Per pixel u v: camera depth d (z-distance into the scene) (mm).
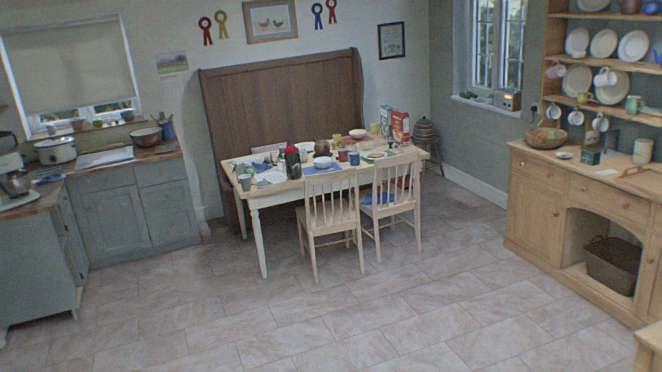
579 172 3052
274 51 4712
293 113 4914
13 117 4136
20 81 4110
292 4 4605
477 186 4939
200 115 4672
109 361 3128
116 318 3563
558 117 3463
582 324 3020
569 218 3306
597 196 2988
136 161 4006
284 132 4948
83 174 3897
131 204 4145
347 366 2894
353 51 4860
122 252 4245
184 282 3940
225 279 3924
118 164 3965
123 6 4148
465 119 4916
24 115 4289
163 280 3998
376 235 3827
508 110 4293
